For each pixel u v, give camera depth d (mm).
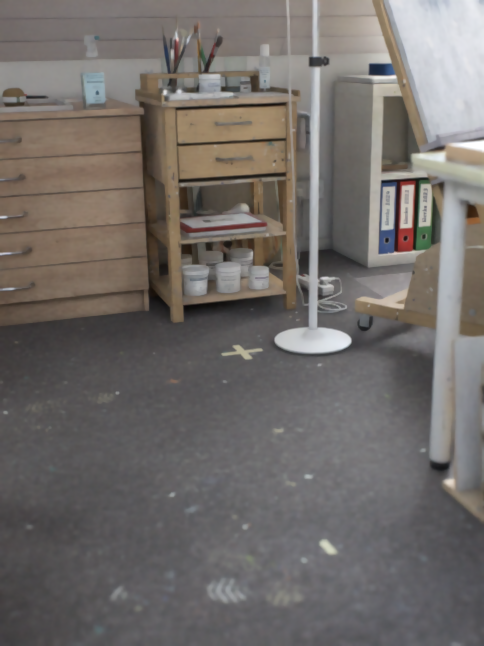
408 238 3936
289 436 2258
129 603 1598
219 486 2011
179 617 1557
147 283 3268
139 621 1548
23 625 1543
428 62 2792
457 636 1496
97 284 3207
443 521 1851
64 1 3346
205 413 2405
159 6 3481
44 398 2525
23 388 2601
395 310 2923
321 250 4227
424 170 1861
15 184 3012
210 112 2992
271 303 3394
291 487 2001
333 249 4219
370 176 3764
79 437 2272
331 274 3795
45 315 3211
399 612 1561
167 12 3518
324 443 2216
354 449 2181
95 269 3189
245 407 2440
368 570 1685
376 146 3731
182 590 1633
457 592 1614
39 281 3135
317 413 2393
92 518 1885
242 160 3078
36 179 3030
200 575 1678
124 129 3077
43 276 3135
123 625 1538
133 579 1669
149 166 3294
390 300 3019
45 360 2827
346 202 4021
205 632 1517
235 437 2257
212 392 2548
